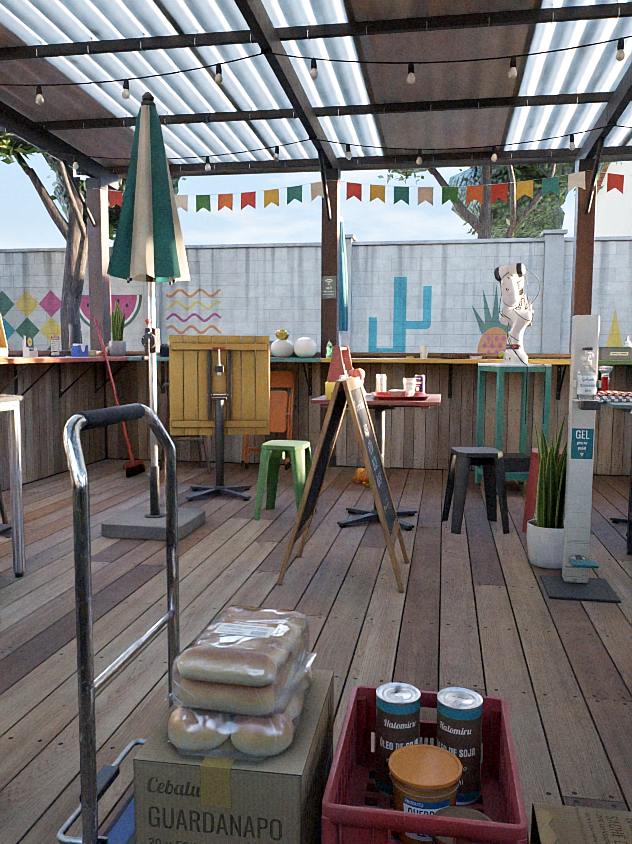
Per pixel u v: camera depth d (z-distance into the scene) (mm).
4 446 5108
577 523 3076
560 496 3407
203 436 5854
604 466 5914
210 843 1122
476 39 4193
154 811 1132
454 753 1319
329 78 4812
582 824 1284
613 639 2528
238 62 4552
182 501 4806
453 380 6056
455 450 4079
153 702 2055
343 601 2896
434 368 6072
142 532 3824
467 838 1035
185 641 2487
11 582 3109
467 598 2940
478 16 3863
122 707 2025
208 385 5003
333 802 1136
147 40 4182
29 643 2464
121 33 4162
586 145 5647
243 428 5074
